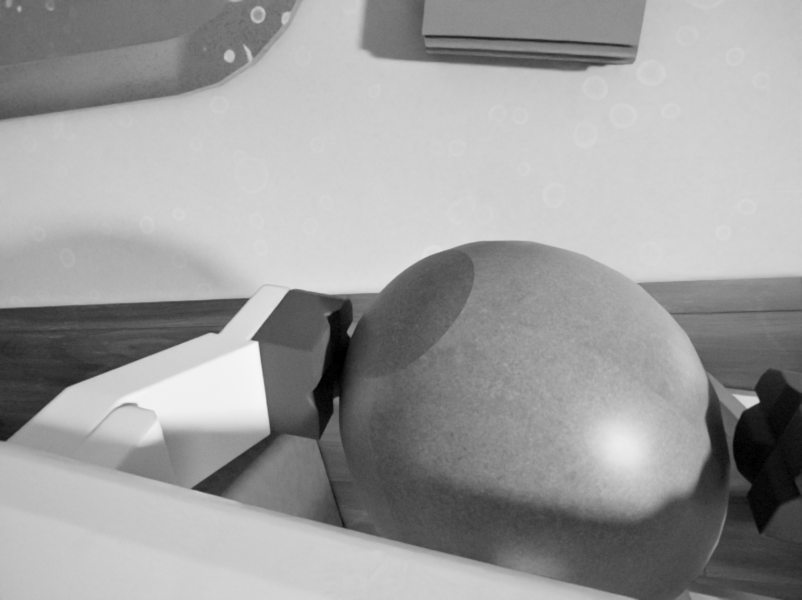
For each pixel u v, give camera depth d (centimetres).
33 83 21.0
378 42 18.3
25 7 36.3
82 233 22.3
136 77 20.0
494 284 7.2
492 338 6.8
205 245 21.2
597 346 6.8
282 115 19.5
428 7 16.2
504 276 7.3
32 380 136.0
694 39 16.3
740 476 103.6
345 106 19.0
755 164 16.6
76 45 36.0
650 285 100.4
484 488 6.6
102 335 128.8
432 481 6.8
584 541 6.6
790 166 16.4
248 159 20.1
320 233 20.1
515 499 6.5
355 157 19.3
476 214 18.8
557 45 15.7
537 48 15.9
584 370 6.6
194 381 7.2
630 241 17.8
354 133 19.1
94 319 128.4
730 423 79.4
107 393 6.6
